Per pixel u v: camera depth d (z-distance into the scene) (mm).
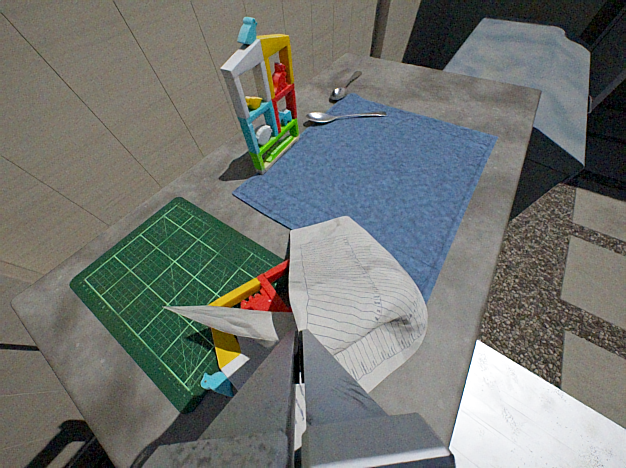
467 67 1001
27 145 362
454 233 346
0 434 528
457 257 329
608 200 1452
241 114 337
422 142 471
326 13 787
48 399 587
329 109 561
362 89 617
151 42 431
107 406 252
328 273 226
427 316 267
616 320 1068
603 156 1674
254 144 379
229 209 403
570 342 1029
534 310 1115
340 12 846
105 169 463
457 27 2226
